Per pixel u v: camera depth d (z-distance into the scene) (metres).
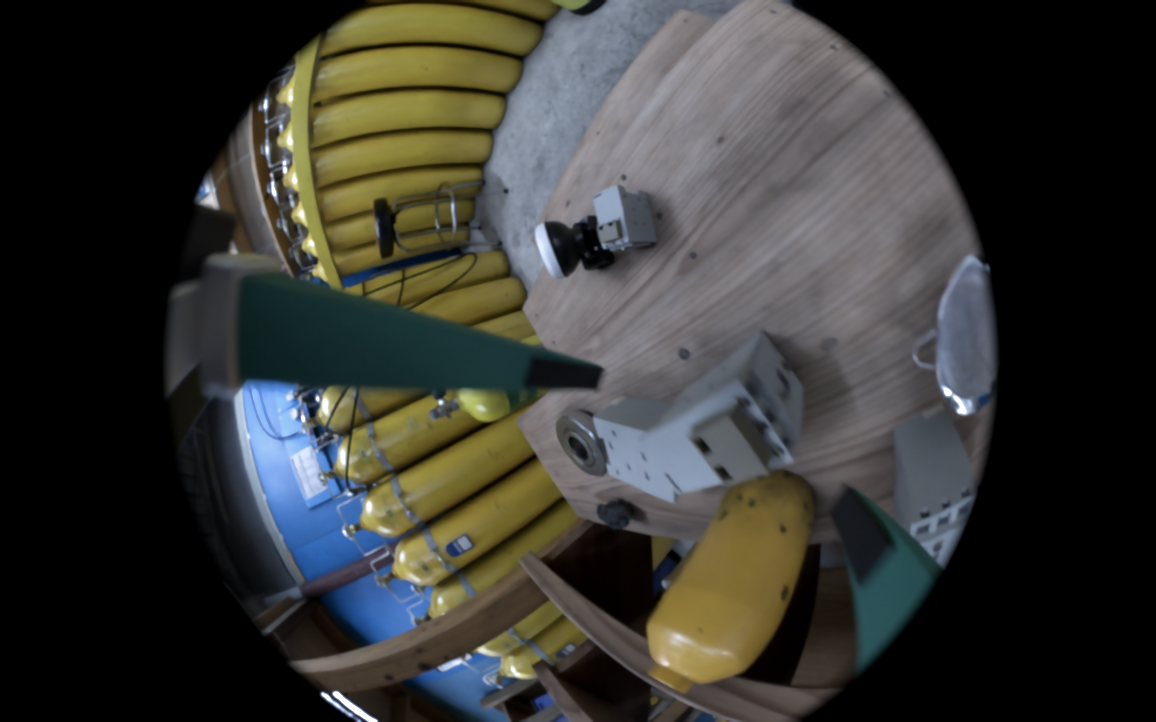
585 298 0.486
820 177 0.063
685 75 0.160
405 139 0.707
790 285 0.105
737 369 0.099
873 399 0.077
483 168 1.215
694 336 0.167
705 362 0.168
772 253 0.106
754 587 0.075
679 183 0.263
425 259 1.709
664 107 0.211
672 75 0.170
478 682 0.570
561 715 0.373
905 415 0.056
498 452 0.931
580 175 0.555
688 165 0.241
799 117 0.105
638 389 0.230
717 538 0.122
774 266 0.108
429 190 1.082
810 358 0.108
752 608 0.064
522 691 0.595
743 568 0.088
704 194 0.247
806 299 0.100
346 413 0.685
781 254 0.102
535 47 0.524
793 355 0.117
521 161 0.964
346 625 0.395
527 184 1.006
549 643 0.625
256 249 0.549
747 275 0.123
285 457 0.684
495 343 0.053
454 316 1.099
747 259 0.119
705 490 0.208
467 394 0.573
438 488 0.758
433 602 0.558
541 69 0.598
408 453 0.778
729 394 0.088
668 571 1.164
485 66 0.536
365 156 0.614
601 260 0.381
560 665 0.273
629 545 0.471
